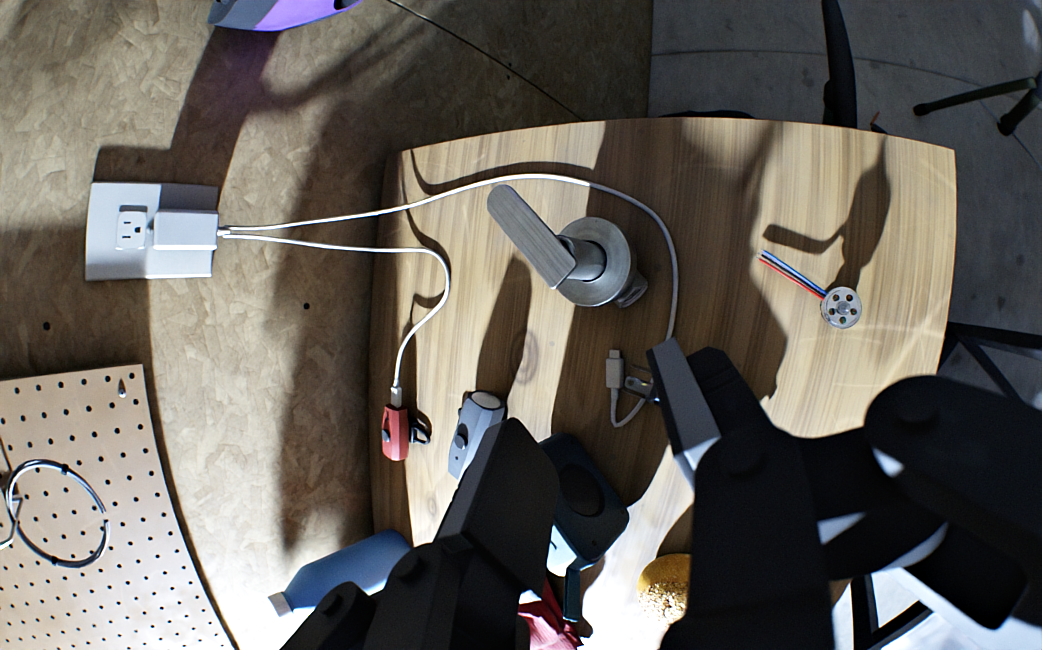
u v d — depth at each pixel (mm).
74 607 150
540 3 578
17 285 136
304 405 422
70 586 154
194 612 283
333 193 398
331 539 476
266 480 389
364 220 440
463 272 367
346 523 496
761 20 799
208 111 257
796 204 202
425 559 54
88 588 174
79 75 131
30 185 127
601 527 250
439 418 405
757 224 219
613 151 270
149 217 238
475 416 320
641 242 266
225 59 249
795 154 197
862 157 172
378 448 485
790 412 216
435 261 389
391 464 471
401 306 427
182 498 300
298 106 332
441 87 475
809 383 208
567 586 224
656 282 263
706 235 239
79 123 152
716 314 241
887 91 636
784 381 217
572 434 312
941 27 453
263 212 337
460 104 510
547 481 88
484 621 52
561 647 320
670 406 56
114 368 222
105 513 209
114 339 232
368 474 518
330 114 365
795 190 201
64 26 90
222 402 336
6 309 128
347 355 461
